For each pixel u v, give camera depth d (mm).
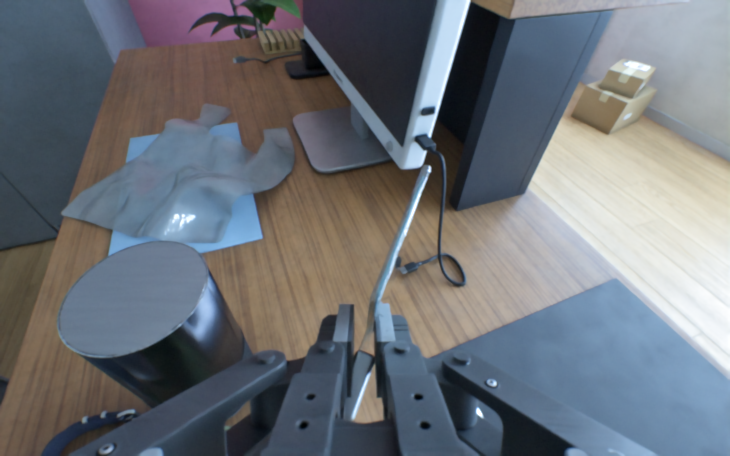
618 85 2072
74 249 478
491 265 479
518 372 373
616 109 2084
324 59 665
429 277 462
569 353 389
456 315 423
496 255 492
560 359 384
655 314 428
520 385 93
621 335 407
